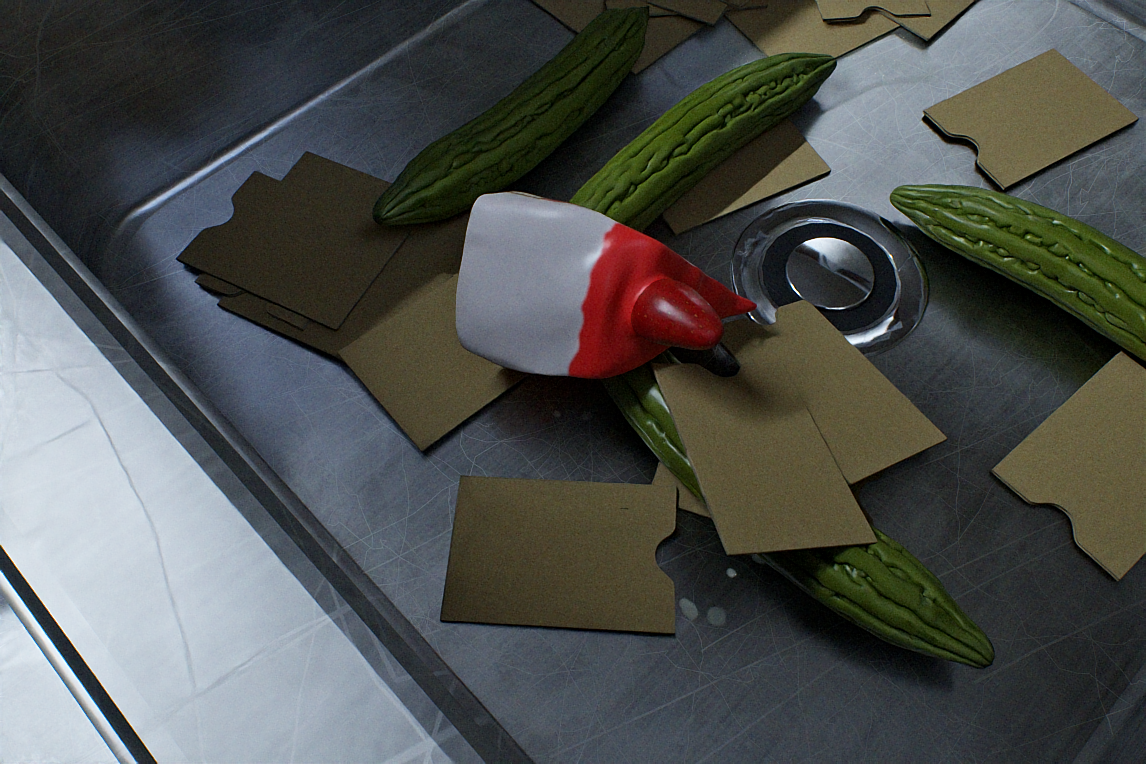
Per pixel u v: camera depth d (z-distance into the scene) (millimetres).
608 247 349
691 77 505
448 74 505
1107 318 406
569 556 371
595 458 395
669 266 356
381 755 83
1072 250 406
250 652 87
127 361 102
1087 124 484
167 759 83
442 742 83
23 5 367
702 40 519
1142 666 355
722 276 441
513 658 355
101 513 94
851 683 351
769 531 329
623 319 356
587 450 397
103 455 97
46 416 99
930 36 514
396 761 82
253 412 406
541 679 351
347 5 474
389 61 509
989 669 354
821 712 346
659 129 438
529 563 370
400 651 88
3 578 93
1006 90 496
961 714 346
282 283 430
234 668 86
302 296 426
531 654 356
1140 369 414
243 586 90
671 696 348
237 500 94
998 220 418
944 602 333
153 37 411
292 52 467
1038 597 367
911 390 412
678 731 343
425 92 499
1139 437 398
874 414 389
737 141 455
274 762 82
